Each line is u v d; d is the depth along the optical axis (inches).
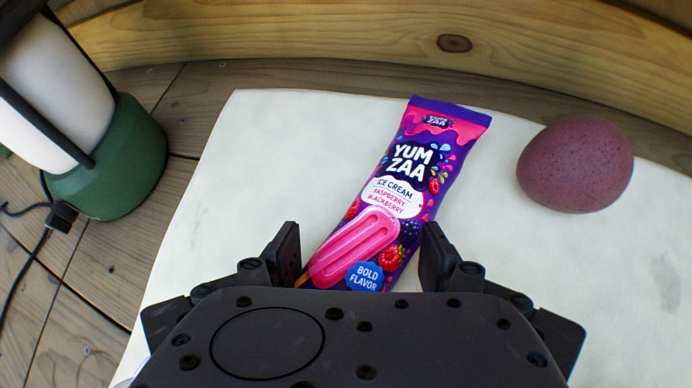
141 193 8.62
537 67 6.63
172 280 7.32
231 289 3.44
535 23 5.57
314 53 9.96
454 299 2.62
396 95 8.44
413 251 5.33
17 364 7.16
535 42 6.03
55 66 5.38
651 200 4.42
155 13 10.15
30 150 5.89
